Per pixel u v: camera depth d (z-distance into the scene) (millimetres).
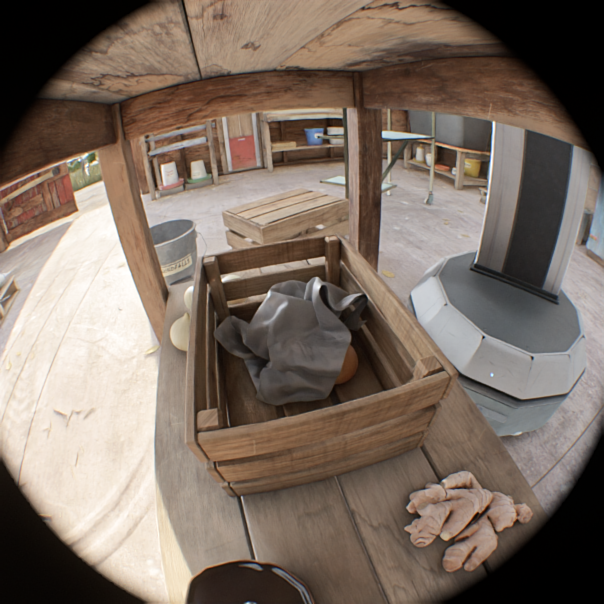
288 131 3209
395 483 331
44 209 2760
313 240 560
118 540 392
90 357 878
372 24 203
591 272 1104
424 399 280
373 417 272
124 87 338
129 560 357
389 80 448
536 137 404
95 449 585
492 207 574
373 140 637
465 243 1393
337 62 436
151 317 750
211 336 467
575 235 439
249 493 328
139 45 180
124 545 386
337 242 544
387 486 329
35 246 2280
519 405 431
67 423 638
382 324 438
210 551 263
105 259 1582
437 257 1275
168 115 502
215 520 302
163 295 730
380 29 218
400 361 389
